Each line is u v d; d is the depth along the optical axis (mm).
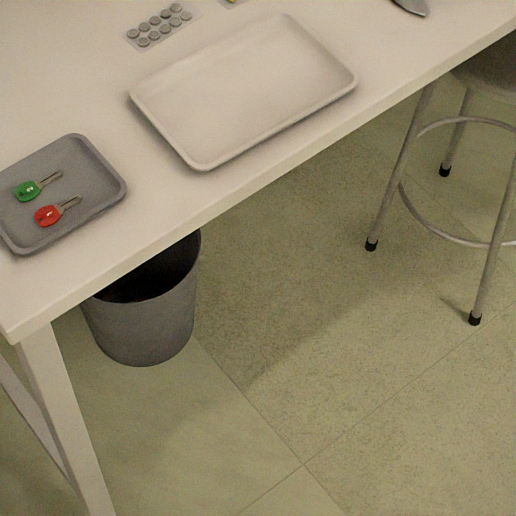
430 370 1888
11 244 989
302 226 2072
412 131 1732
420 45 1166
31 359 1111
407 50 1161
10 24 1182
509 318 1952
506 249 2043
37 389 1181
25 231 1011
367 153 2182
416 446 1803
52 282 981
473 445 1804
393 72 1141
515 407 1846
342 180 2140
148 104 1106
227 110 1103
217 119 1096
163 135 1067
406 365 1894
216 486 1759
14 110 1106
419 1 1197
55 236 995
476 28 1183
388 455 1793
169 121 1094
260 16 1191
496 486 1760
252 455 1792
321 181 2138
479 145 2197
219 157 1050
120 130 1090
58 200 1033
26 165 1049
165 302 1688
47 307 966
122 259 997
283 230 2066
